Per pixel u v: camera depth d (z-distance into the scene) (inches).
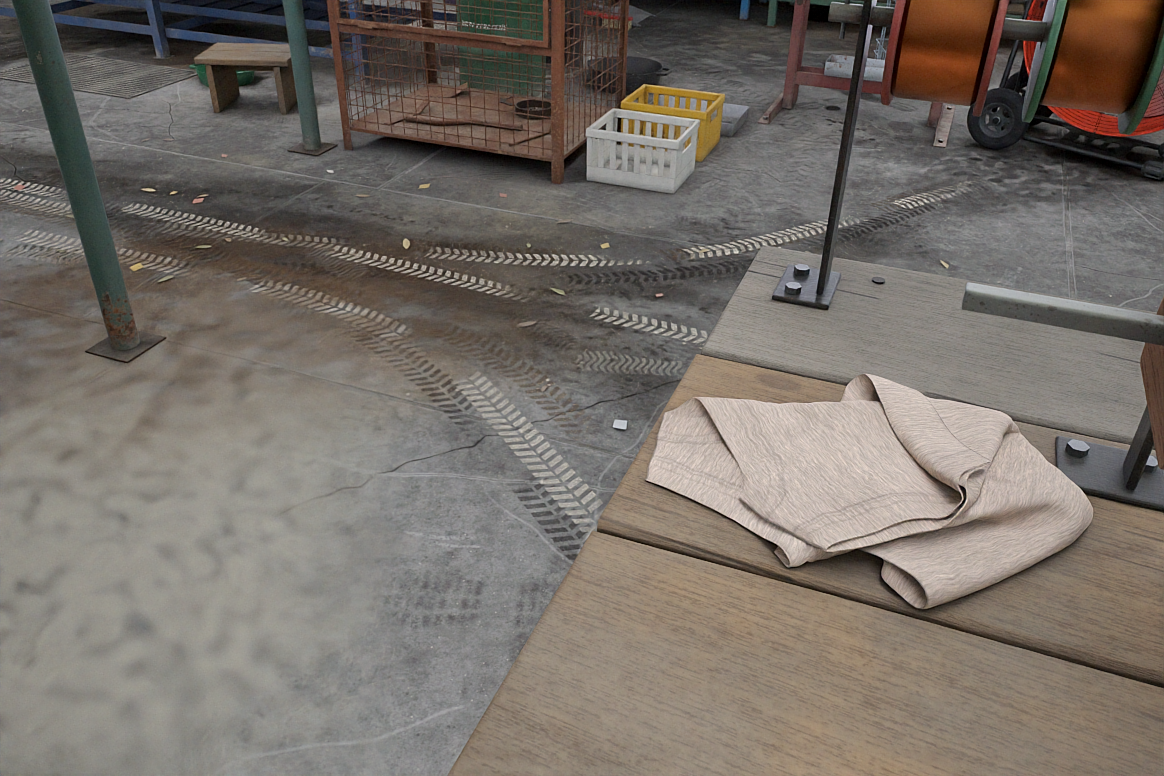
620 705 15.91
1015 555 18.55
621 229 108.73
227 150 128.28
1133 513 20.33
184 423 75.31
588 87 156.97
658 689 16.20
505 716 15.68
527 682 16.27
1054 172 127.24
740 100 152.41
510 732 15.42
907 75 23.43
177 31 164.82
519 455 72.64
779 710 15.88
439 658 55.98
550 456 72.61
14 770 49.26
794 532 18.98
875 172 125.93
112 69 159.90
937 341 26.37
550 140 124.59
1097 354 25.94
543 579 61.59
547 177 122.10
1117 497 20.58
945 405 22.23
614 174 119.52
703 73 165.62
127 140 130.87
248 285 95.35
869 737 15.47
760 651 16.94
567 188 119.03
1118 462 21.58
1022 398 24.02
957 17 22.27
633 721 15.64
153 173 120.63
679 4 214.22
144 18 192.61
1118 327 13.23
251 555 62.93
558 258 101.98
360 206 112.92
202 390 79.30
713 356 25.69
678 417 22.59
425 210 112.28
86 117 138.90
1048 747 15.38
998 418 21.64
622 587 18.20
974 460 19.67
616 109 124.64
